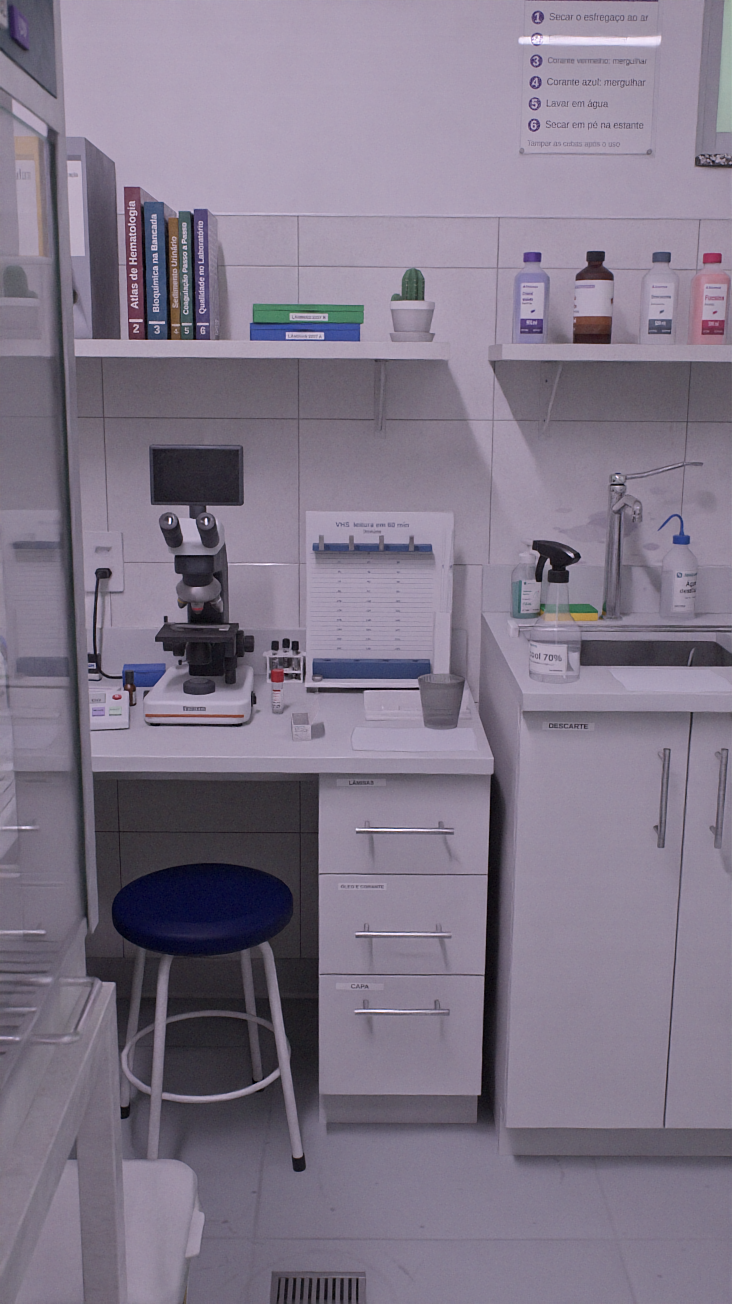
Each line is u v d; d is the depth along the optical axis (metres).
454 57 2.451
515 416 2.601
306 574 2.567
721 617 2.633
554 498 2.639
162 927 2.100
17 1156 1.019
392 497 2.637
